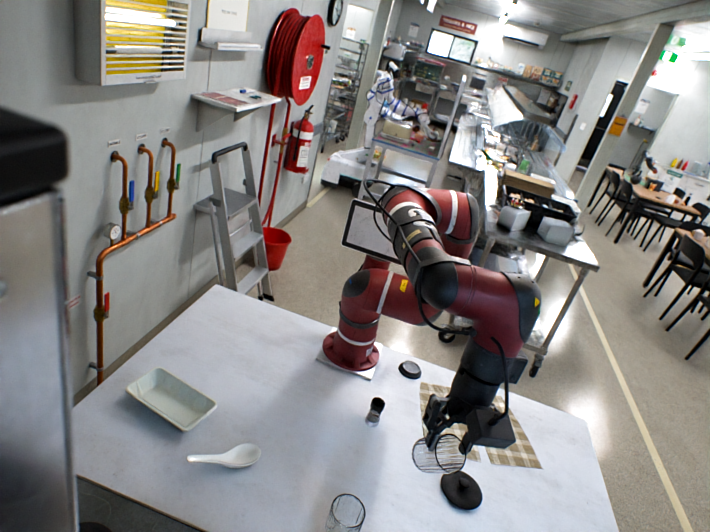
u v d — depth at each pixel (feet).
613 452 8.906
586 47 31.715
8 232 0.579
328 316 10.537
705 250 14.518
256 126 9.810
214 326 5.260
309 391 4.738
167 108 6.621
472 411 2.437
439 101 39.037
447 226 3.554
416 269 2.482
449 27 36.750
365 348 5.173
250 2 7.919
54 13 4.427
